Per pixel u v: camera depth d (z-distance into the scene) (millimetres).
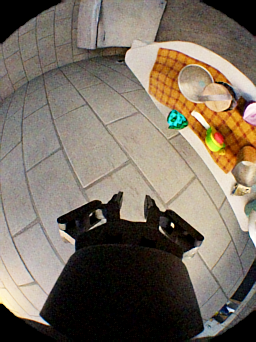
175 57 248
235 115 219
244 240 392
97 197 390
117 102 592
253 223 191
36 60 509
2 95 472
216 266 329
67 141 450
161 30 542
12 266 174
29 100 538
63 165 410
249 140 212
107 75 740
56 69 796
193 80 253
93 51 902
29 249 254
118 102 593
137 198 411
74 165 417
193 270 322
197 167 509
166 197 428
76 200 372
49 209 339
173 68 290
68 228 81
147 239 68
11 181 332
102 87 647
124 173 439
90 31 383
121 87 671
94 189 398
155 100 474
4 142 384
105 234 77
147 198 156
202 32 289
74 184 392
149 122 563
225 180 368
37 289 174
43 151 415
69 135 463
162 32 563
